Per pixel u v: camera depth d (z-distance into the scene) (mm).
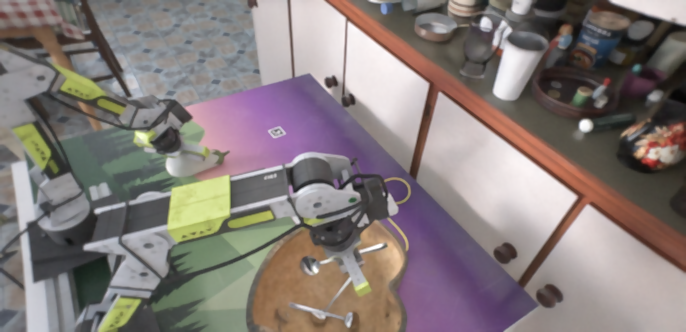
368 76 1425
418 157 1367
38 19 1789
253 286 790
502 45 1085
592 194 809
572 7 1229
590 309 960
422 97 1205
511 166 1004
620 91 1007
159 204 515
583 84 1015
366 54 1387
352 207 500
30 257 925
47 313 863
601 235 863
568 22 1251
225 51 3060
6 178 2094
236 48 3100
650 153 776
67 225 905
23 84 721
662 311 822
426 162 1305
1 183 2071
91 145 1266
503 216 1092
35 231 989
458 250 1059
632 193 776
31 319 898
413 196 1183
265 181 518
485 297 971
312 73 1831
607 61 1116
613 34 1012
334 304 923
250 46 3132
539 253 1050
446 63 1078
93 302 666
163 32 3202
